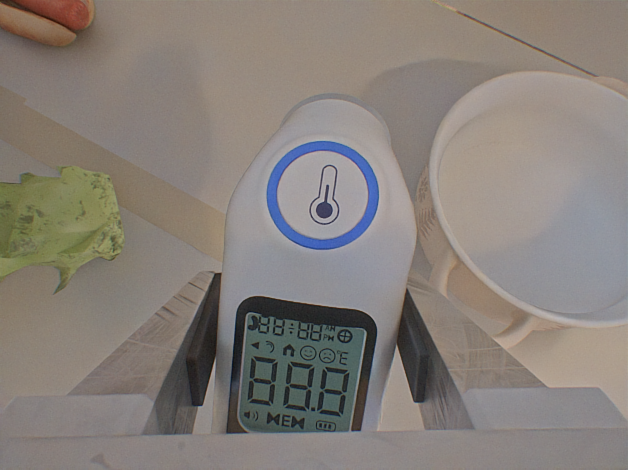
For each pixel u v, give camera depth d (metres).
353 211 0.082
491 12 0.344
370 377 0.090
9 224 0.213
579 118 0.274
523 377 0.072
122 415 0.060
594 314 0.223
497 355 0.078
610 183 0.285
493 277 0.278
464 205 0.293
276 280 0.084
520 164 0.304
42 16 0.301
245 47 0.333
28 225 0.209
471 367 0.074
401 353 0.100
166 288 0.272
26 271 0.270
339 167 0.083
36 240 0.210
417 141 0.317
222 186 0.296
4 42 0.320
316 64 0.332
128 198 0.288
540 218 0.294
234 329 0.089
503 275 0.279
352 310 0.084
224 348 0.092
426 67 0.338
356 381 0.090
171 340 0.083
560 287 0.278
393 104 0.325
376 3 0.354
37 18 0.288
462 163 0.299
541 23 0.332
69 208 0.225
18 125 0.300
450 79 0.336
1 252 0.213
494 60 0.344
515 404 0.061
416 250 0.291
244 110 0.315
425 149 0.315
